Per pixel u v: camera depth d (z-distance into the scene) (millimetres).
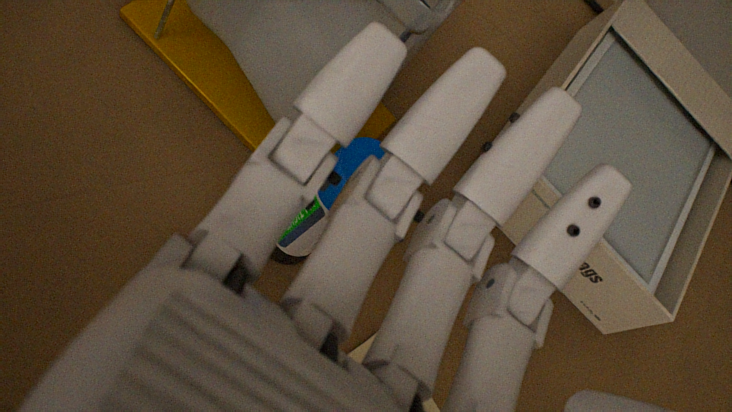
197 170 290
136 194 273
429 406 304
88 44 284
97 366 60
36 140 261
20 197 252
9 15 272
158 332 59
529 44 425
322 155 121
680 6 468
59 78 274
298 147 119
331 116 118
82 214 261
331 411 69
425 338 117
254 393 62
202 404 55
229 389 59
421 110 127
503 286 134
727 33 460
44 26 278
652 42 404
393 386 109
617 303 347
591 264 337
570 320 366
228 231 103
